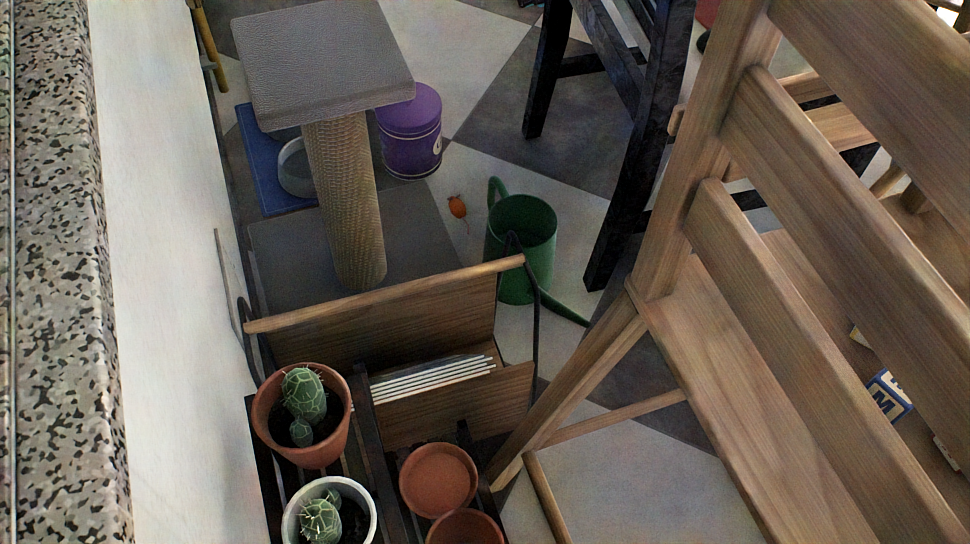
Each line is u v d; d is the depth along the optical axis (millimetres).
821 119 563
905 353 388
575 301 1400
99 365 306
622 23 1857
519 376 1033
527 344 1346
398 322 1130
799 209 438
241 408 876
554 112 1676
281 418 701
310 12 1015
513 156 1599
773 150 446
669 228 581
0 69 395
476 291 1129
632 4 1059
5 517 268
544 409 904
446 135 1627
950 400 368
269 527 703
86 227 345
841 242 411
